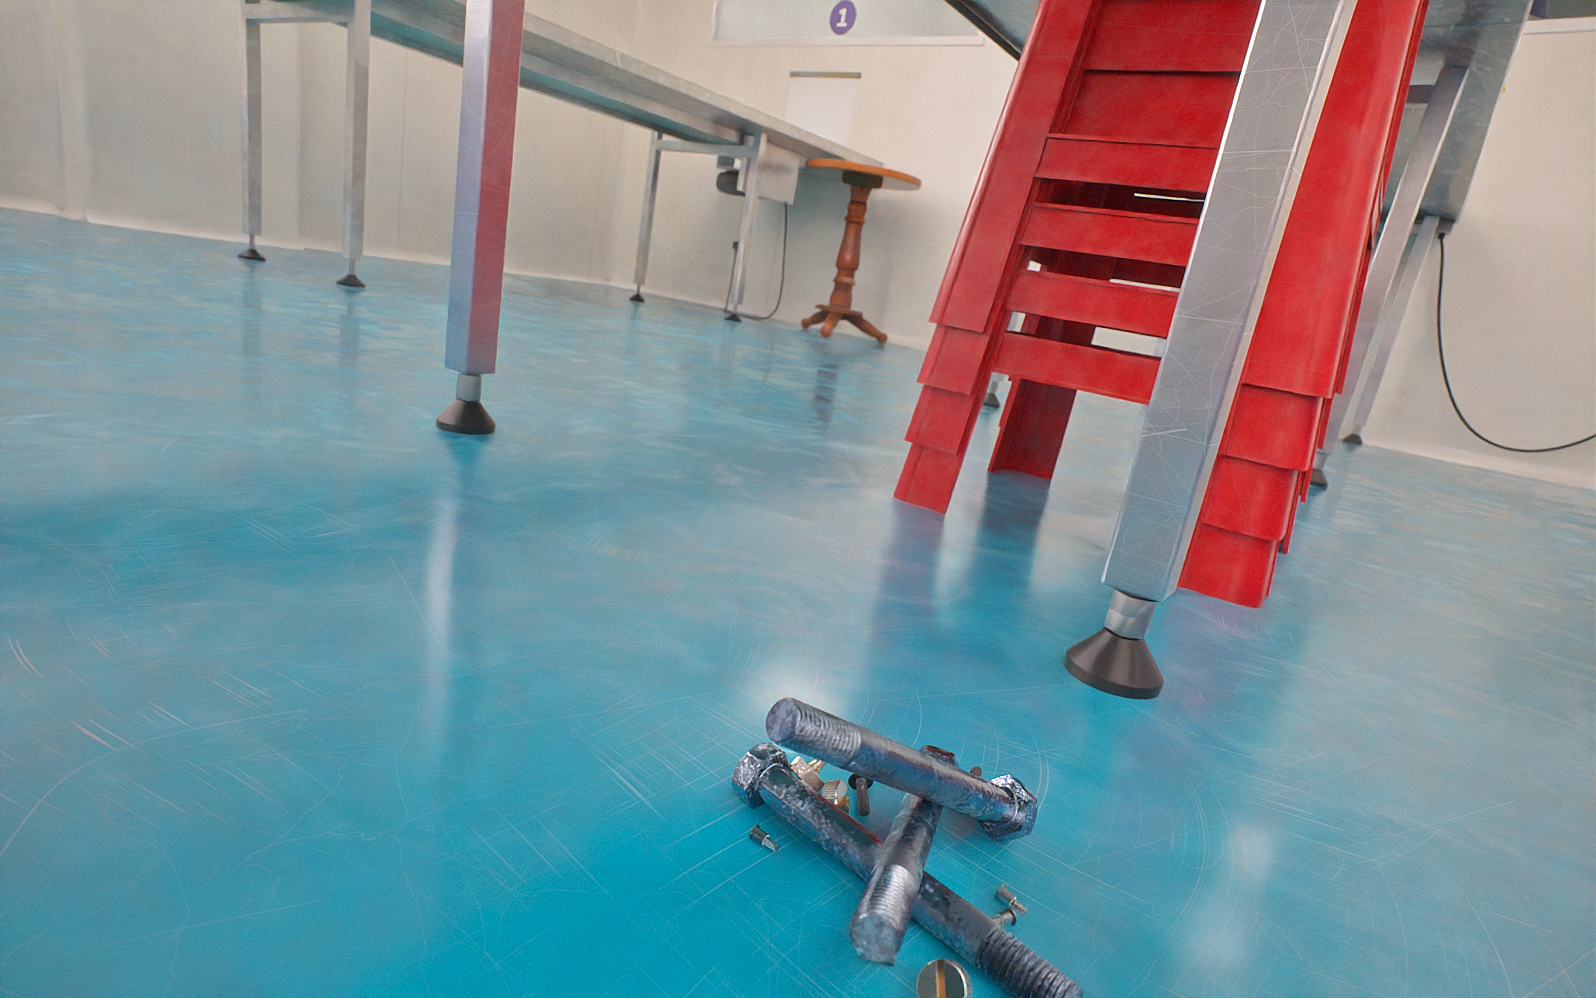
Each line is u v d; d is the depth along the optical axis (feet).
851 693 1.524
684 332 8.474
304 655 1.332
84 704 1.123
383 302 6.556
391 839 0.974
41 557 1.507
